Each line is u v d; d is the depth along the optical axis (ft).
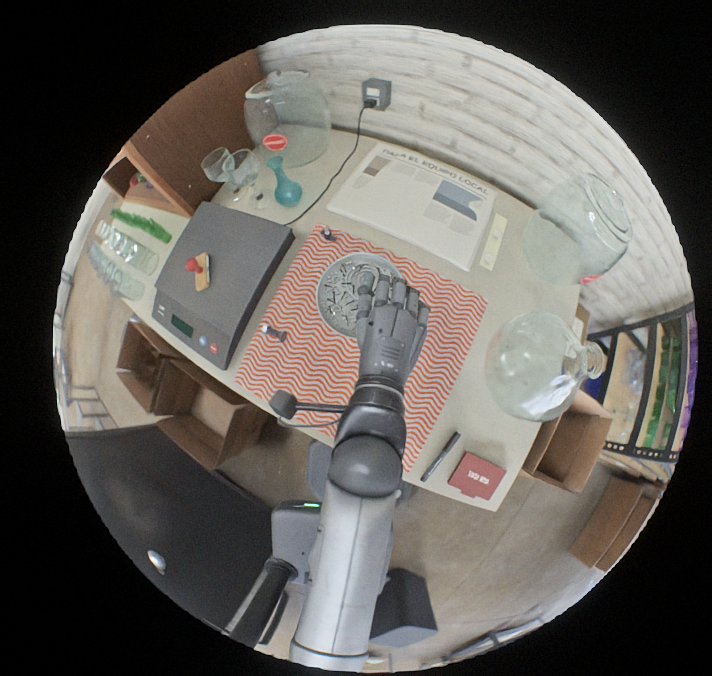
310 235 2.086
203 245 1.870
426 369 1.978
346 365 1.982
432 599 4.412
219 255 1.857
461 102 1.465
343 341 1.999
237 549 2.697
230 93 1.206
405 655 3.886
